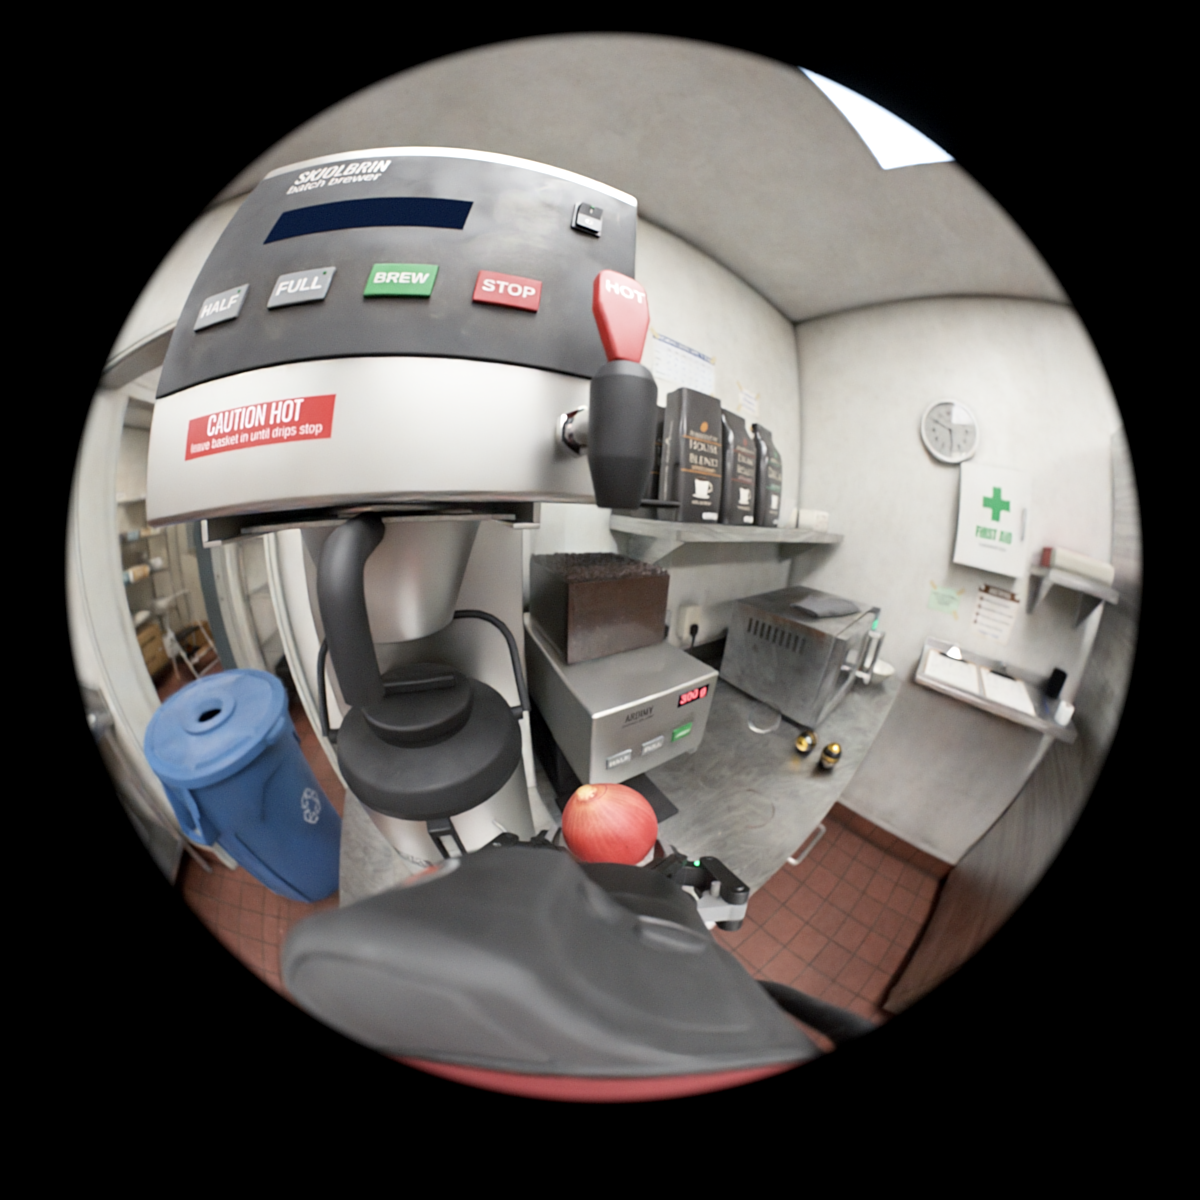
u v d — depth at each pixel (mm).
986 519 493
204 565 900
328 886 431
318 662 234
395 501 124
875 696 792
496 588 411
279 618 428
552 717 446
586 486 168
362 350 91
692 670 416
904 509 856
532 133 233
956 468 624
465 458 133
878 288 594
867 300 702
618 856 144
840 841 841
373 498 116
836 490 1129
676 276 739
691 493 618
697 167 351
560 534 754
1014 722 340
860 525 1044
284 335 65
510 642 348
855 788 948
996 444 441
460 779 200
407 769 190
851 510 1075
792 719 756
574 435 137
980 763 428
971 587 609
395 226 71
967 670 532
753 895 706
